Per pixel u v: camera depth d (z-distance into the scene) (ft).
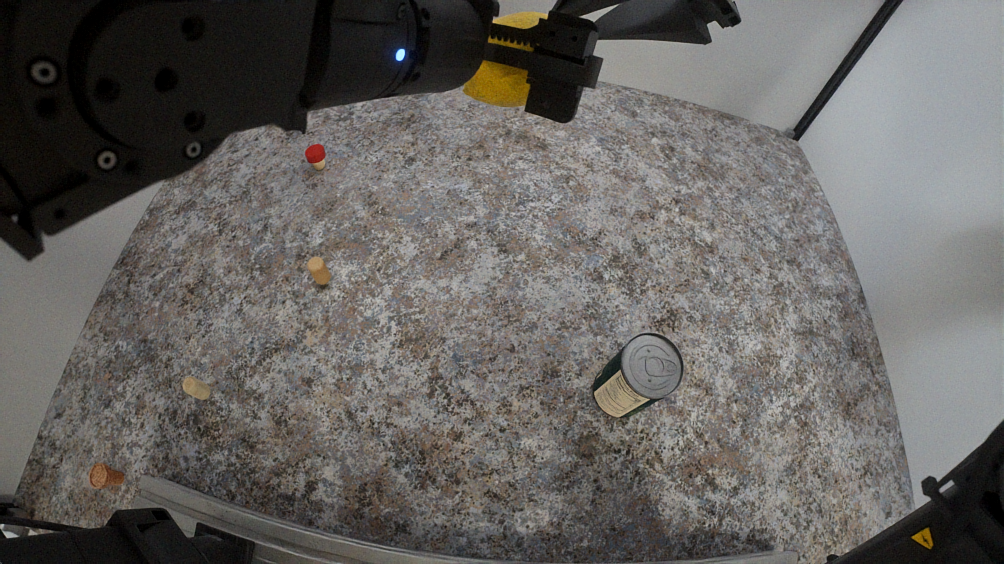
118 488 1.102
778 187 2.146
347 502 1.219
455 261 1.698
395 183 1.887
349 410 1.375
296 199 1.814
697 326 1.629
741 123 2.445
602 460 1.349
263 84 0.289
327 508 1.201
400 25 0.418
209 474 1.195
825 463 1.343
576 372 1.504
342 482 1.250
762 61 2.046
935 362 1.285
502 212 1.839
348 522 1.186
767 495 1.284
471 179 1.926
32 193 0.192
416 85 0.538
